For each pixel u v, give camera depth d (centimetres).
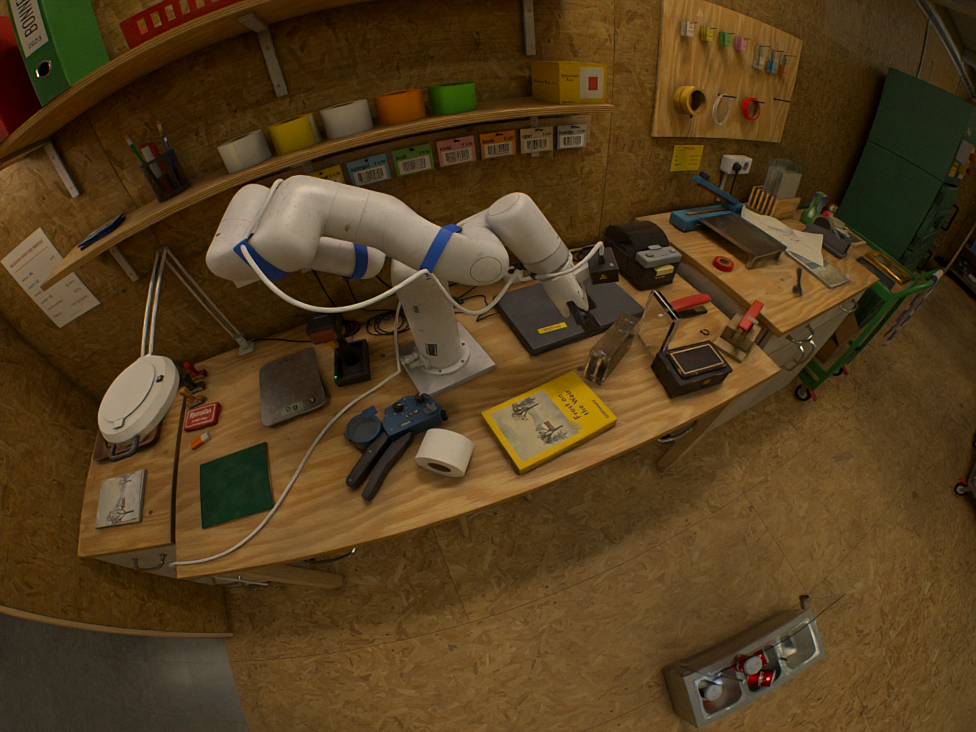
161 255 60.8
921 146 70.4
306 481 66.6
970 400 115.3
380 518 61.0
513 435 67.4
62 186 41.2
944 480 92.9
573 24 56.6
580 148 86.5
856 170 115.4
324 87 55.5
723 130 89.8
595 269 54.7
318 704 80.4
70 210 46.2
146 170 47.3
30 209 38.9
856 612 73.2
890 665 47.8
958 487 83.4
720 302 90.0
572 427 67.2
